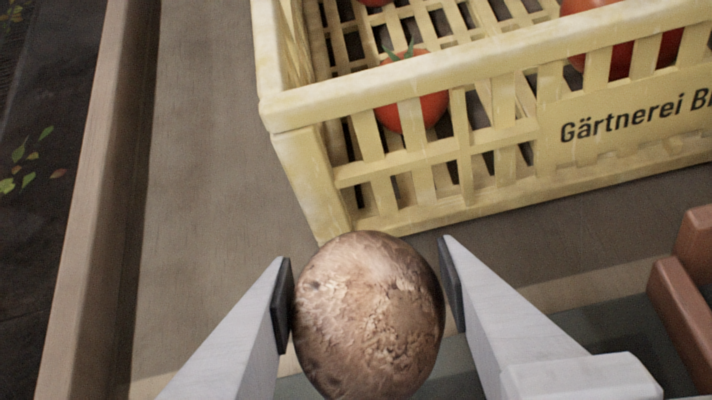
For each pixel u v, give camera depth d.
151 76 0.494
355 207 0.355
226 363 0.126
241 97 0.457
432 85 0.261
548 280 0.319
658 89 0.295
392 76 0.257
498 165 0.319
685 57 0.283
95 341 0.328
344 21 0.488
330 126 0.400
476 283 0.147
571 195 0.348
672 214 0.329
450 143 0.300
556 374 0.102
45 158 1.856
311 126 0.272
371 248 0.169
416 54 0.364
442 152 0.298
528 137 0.298
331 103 0.260
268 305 0.154
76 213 0.366
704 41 0.277
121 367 0.338
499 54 0.255
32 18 2.359
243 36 0.503
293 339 0.165
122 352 0.343
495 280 0.148
